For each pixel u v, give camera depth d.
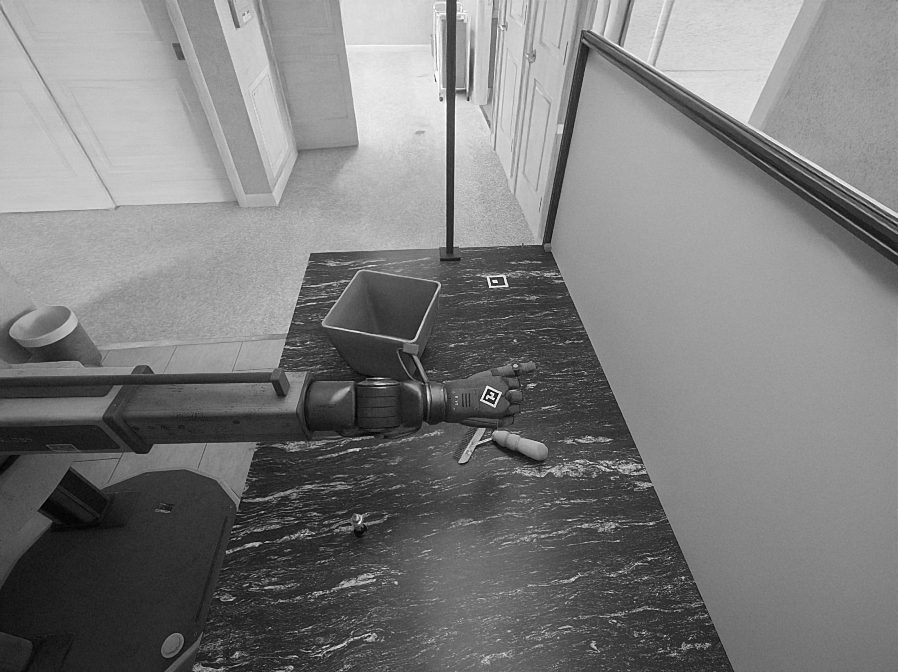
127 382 0.571
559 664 0.575
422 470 0.774
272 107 3.095
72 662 0.977
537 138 2.543
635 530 0.702
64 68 2.412
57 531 1.182
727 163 0.539
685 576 0.654
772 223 0.474
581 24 1.822
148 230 2.782
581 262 1.049
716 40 1.761
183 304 2.258
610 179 0.869
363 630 0.600
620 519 0.715
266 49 3.051
